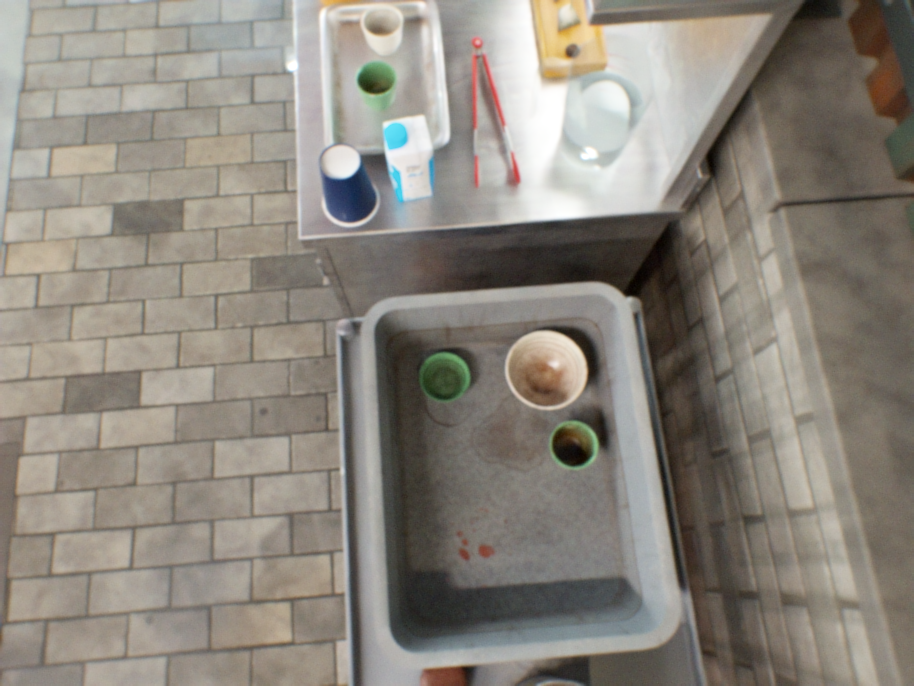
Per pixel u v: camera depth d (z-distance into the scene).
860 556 0.746
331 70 1.159
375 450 0.890
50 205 2.089
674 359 1.335
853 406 0.783
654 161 1.125
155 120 2.175
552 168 1.121
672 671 0.933
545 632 0.865
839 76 0.910
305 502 1.834
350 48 1.189
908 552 0.737
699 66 0.955
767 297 0.956
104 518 1.822
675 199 1.094
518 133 1.140
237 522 1.820
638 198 1.105
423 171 1.024
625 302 0.948
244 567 1.788
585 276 1.358
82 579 1.780
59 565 1.789
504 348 1.060
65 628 1.747
